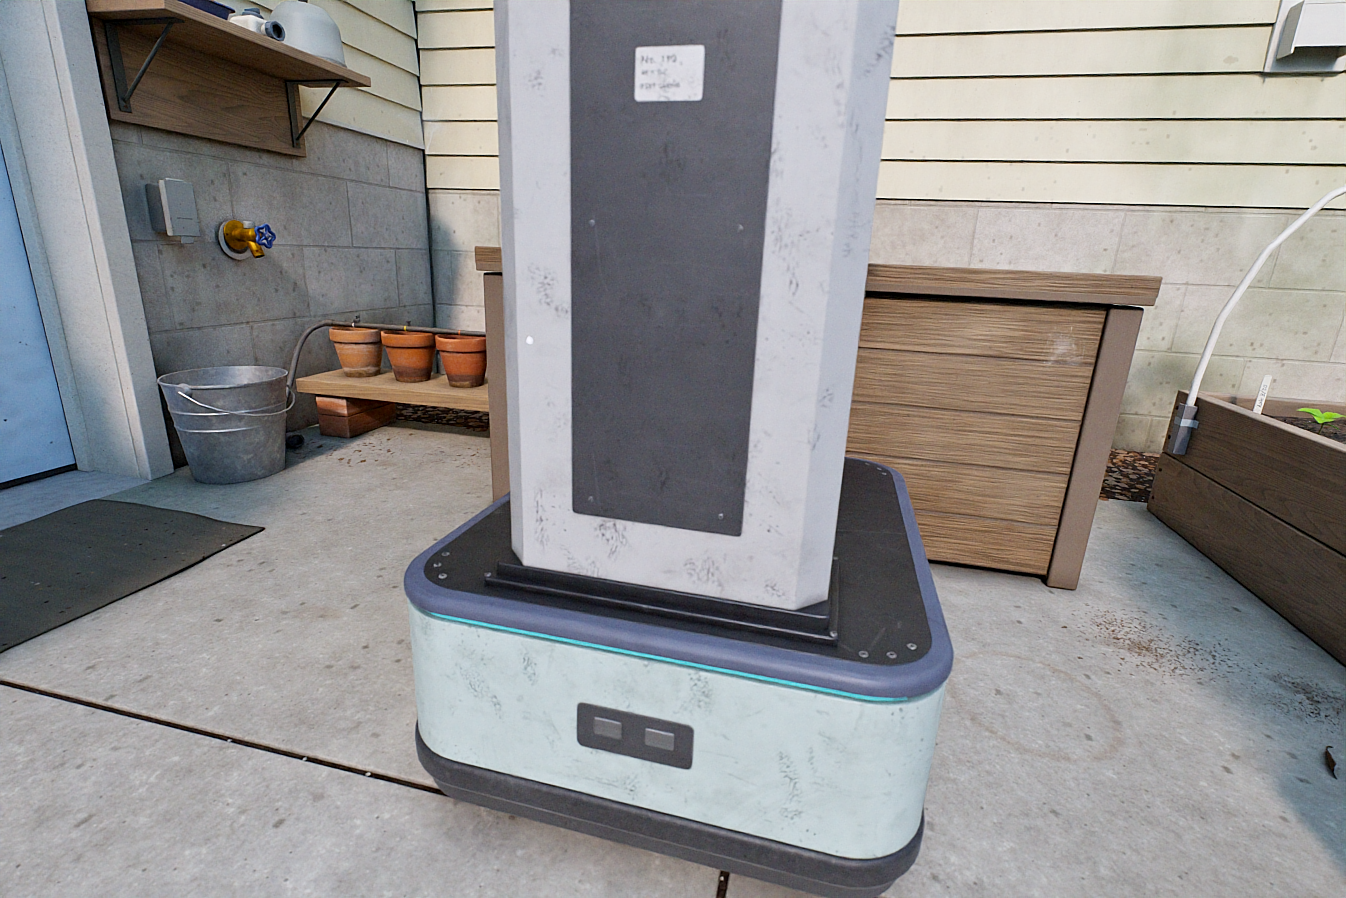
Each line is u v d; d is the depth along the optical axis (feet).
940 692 1.554
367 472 5.015
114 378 4.472
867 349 3.572
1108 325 3.243
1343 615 3.059
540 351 1.602
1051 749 2.426
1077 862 1.966
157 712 2.414
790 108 1.319
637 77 1.369
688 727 1.624
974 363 3.455
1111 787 2.259
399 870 1.848
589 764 1.742
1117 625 3.303
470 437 6.050
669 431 1.566
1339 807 2.216
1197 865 1.974
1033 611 3.402
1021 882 1.894
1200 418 4.368
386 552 3.737
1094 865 1.959
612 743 1.698
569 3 1.366
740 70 1.317
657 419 1.565
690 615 1.655
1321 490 3.272
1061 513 3.558
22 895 1.733
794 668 1.507
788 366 1.460
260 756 2.231
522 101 1.450
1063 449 3.465
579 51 1.385
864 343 3.561
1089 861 1.971
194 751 2.240
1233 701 2.748
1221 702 2.738
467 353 5.524
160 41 4.092
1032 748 2.427
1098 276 3.161
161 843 1.897
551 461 1.677
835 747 1.538
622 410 1.582
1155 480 4.850
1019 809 2.150
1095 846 2.024
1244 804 2.211
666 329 1.500
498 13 1.462
